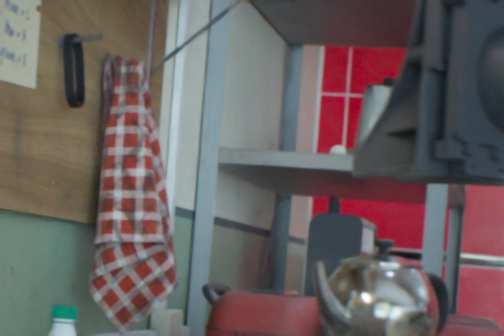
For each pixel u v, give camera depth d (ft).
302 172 8.829
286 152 8.521
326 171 8.576
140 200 6.144
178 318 7.937
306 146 13.003
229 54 9.385
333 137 13.402
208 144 8.655
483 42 2.256
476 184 2.459
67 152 5.957
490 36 2.256
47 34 5.599
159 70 7.333
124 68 6.317
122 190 6.167
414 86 2.406
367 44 11.221
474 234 12.985
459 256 11.105
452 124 2.247
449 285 11.119
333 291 4.845
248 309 6.247
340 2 9.603
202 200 8.652
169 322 7.760
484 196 12.972
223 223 9.599
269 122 11.035
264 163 8.558
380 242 4.903
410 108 2.412
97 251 6.240
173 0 7.826
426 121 2.301
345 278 4.829
